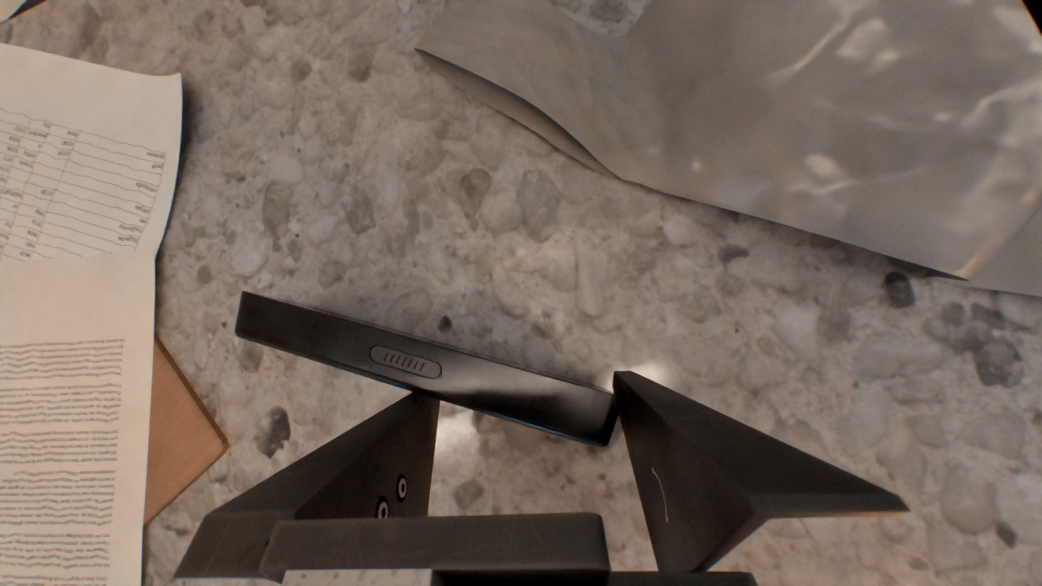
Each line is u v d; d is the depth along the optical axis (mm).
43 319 243
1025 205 124
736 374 179
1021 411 161
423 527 57
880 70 132
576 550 51
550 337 195
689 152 172
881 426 168
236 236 231
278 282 224
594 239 195
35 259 249
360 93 225
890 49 129
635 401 119
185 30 250
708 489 69
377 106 223
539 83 191
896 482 166
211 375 226
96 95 257
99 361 234
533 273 199
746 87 151
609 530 182
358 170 221
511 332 198
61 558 226
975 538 160
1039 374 161
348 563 55
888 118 136
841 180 148
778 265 180
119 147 250
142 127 249
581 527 53
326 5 234
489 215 206
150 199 243
